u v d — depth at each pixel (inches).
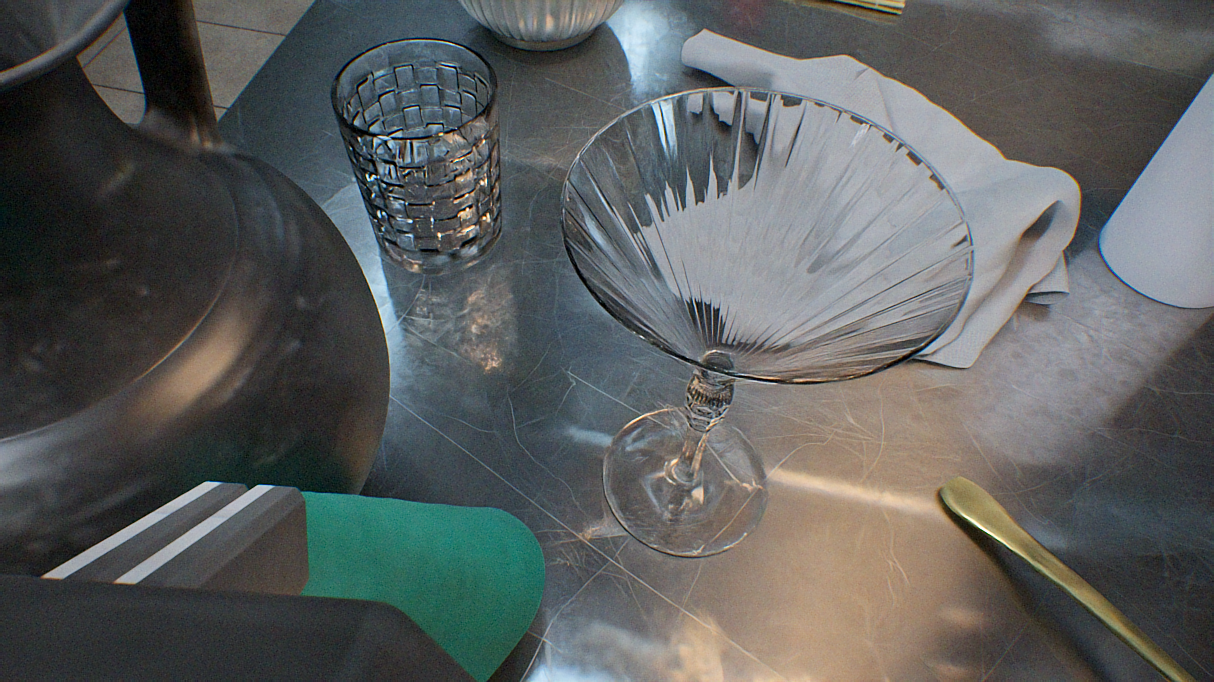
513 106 20.24
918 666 12.30
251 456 8.45
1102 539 13.58
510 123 19.84
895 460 14.41
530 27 20.08
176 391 8.00
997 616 12.78
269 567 5.13
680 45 21.91
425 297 16.49
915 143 19.37
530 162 19.00
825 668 12.26
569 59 21.46
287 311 8.91
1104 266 17.29
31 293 7.21
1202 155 14.57
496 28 20.70
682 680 12.13
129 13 9.38
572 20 19.97
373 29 22.15
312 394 9.03
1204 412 15.12
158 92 9.97
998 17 22.96
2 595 3.09
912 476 14.23
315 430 9.13
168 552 4.46
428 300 16.45
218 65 77.53
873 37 22.28
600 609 12.74
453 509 10.01
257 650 2.82
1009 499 13.99
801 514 13.76
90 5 6.19
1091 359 15.82
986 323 15.99
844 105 19.62
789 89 19.10
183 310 8.24
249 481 8.51
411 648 3.03
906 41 22.18
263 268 8.97
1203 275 15.78
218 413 8.16
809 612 12.77
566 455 14.37
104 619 2.96
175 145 9.86
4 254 6.91
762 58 21.21
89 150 7.37
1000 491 14.08
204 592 3.16
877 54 21.80
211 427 8.12
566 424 14.75
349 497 7.37
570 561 13.20
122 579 4.10
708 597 12.89
